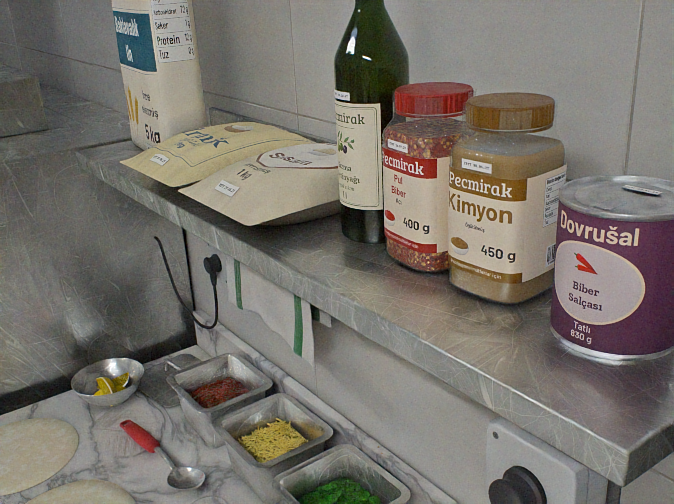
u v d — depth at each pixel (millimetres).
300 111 1177
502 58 812
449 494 1121
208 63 1397
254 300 1318
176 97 1143
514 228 615
